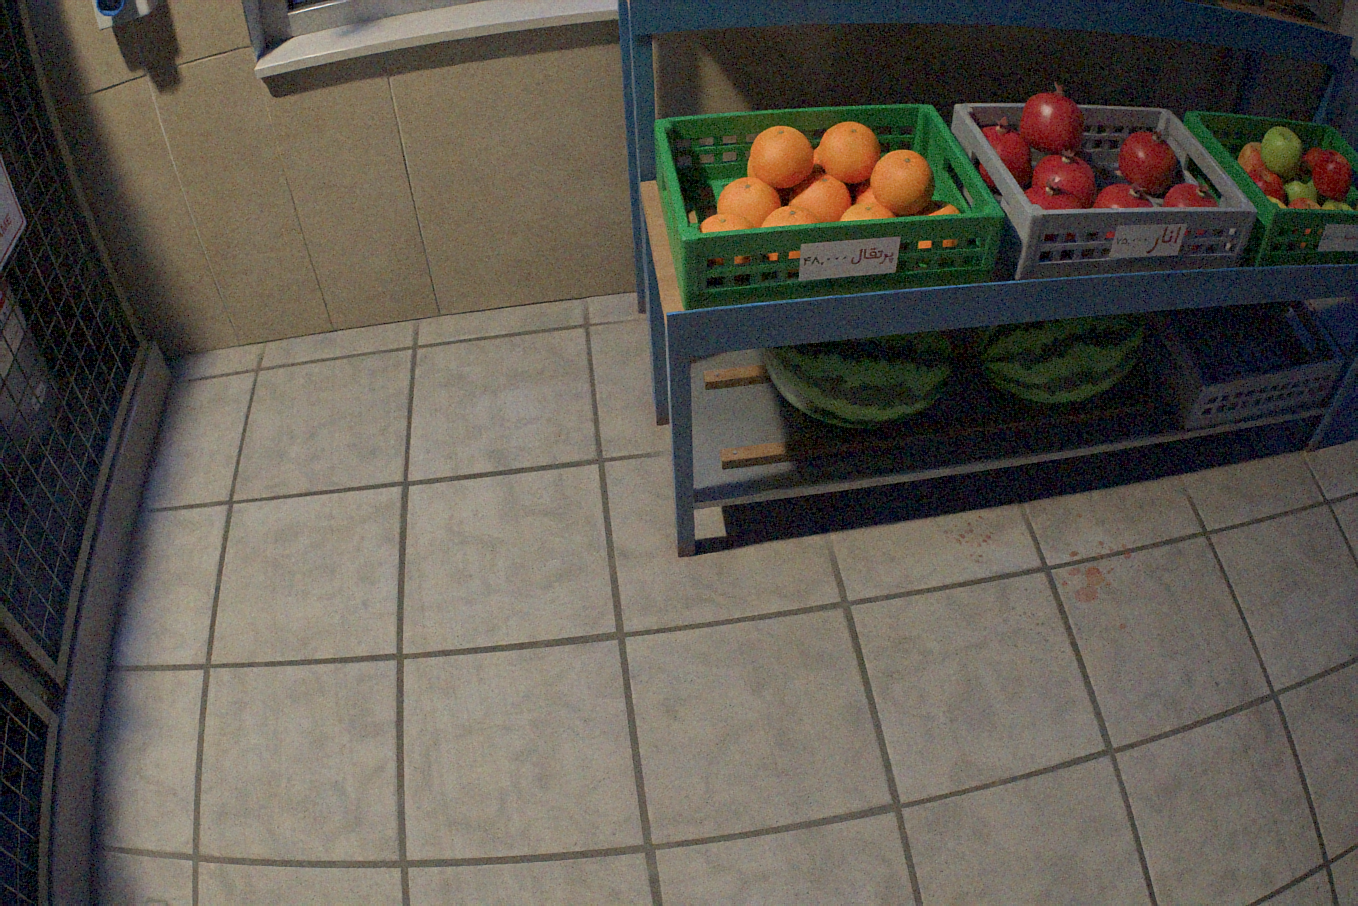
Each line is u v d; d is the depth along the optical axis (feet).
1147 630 4.129
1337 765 3.478
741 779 3.778
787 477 4.342
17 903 2.597
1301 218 3.472
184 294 5.226
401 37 4.279
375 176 4.908
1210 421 4.445
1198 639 4.067
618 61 4.639
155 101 4.261
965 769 3.748
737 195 3.581
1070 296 3.593
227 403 5.275
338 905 3.362
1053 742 3.795
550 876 3.500
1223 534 4.467
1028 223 3.373
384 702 4.023
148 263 5.005
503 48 4.486
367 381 5.353
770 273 3.595
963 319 3.614
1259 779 3.524
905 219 3.305
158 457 5.004
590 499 4.773
